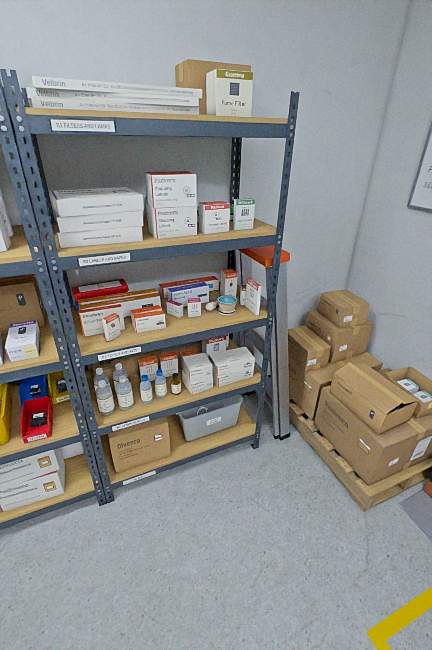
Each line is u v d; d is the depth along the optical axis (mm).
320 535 1623
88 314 1351
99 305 1475
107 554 1533
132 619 1330
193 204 1243
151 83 1378
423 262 1848
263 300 1868
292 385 2231
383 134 1924
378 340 2241
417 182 1781
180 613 1350
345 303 2034
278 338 1727
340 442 1861
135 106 1014
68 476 1710
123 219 1167
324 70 1641
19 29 1152
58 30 1192
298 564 1512
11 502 1536
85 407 1409
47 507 1589
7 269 1049
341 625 1326
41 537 1592
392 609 1374
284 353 1793
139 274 1742
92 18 1214
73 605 1366
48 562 1500
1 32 1138
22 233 1280
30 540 1579
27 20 1150
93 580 1444
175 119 1046
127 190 1251
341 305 2010
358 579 1465
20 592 1401
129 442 1659
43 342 1345
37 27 1167
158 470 1792
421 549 1576
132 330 1439
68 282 1583
